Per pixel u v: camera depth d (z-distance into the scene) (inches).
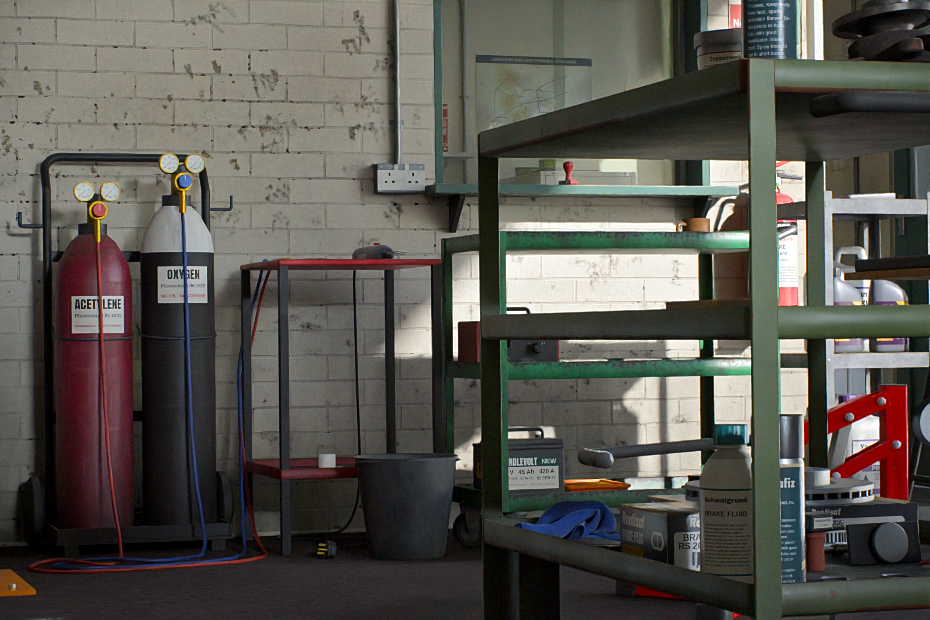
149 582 211.14
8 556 237.67
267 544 247.73
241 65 258.13
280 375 235.83
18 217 245.14
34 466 250.27
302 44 260.37
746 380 276.99
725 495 97.93
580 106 108.00
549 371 228.00
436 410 240.97
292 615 185.22
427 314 264.53
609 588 201.83
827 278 237.85
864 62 91.94
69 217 251.86
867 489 118.56
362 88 262.50
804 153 122.98
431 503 228.86
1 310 249.41
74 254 239.68
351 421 261.51
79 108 252.38
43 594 202.37
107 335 238.90
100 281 238.31
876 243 255.30
